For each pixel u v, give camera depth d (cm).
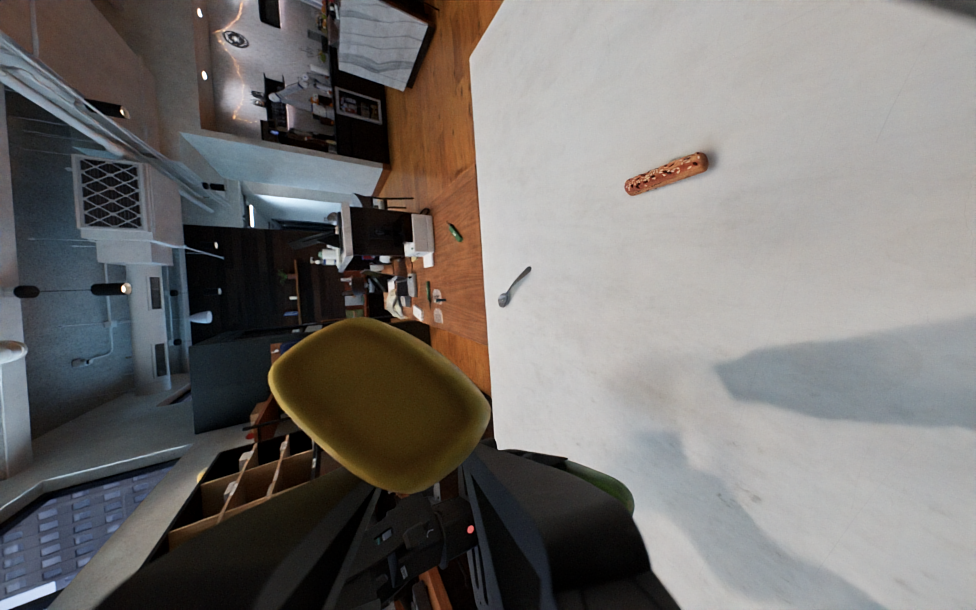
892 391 18.0
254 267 536.7
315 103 489.6
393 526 20.2
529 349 51.3
